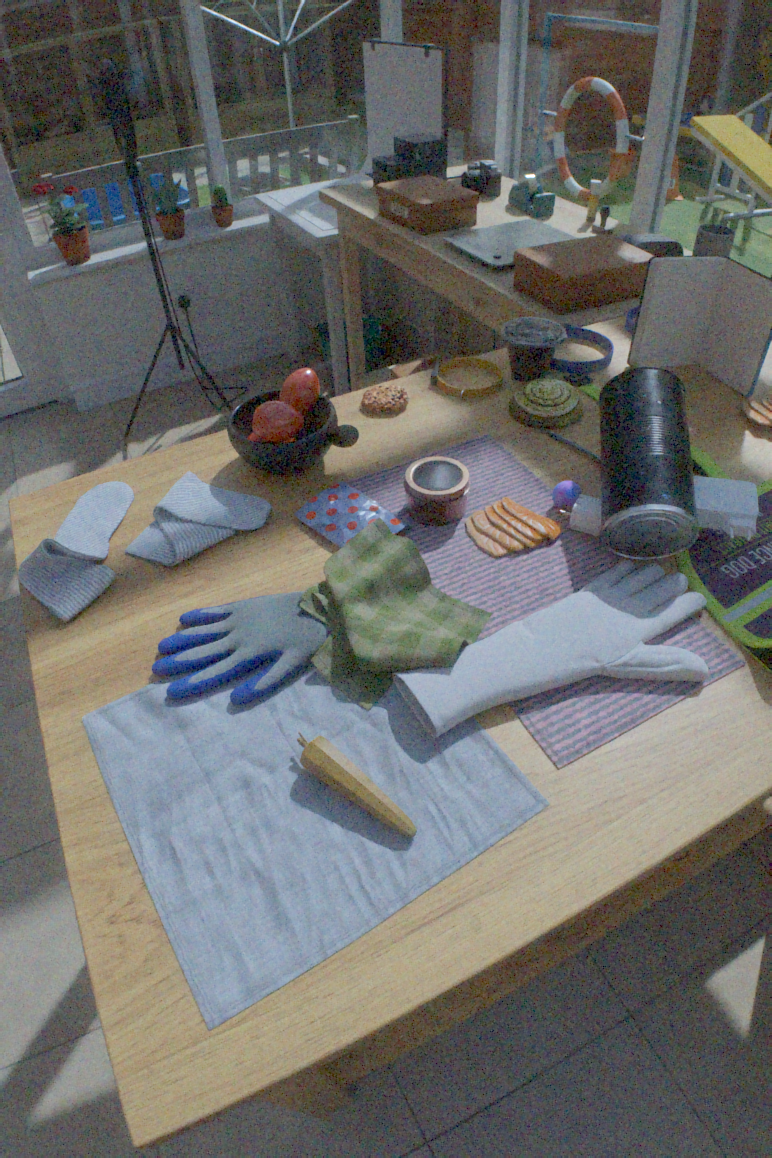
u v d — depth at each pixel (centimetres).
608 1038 115.5
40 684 66.0
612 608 65.6
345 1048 43.6
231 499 84.4
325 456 91.0
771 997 117.5
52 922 134.4
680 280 93.7
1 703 174.8
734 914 129.2
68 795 57.3
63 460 254.3
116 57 579.6
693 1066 110.8
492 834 53.3
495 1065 113.8
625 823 53.4
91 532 81.5
